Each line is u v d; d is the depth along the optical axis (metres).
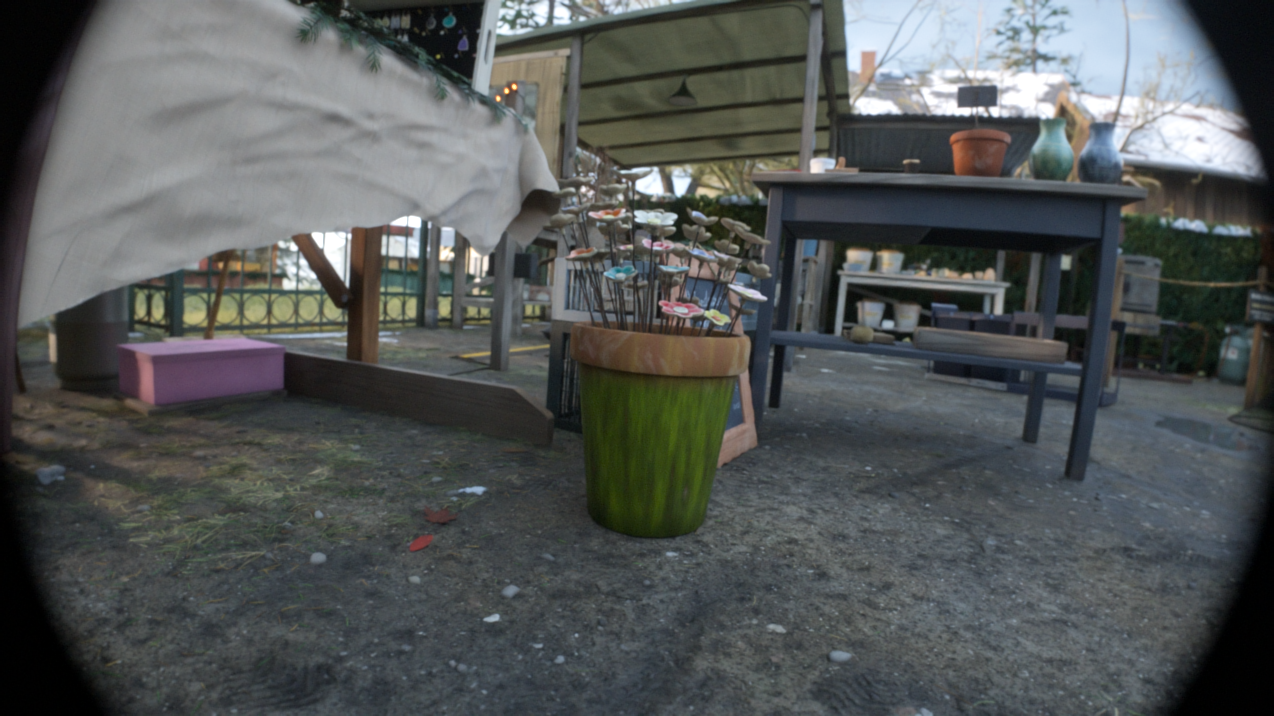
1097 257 1.324
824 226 1.644
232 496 0.883
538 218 1.510
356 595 0.655
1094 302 1.323
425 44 1.423
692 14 3.262
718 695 0.537
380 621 0.609
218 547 0.719
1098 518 1.073
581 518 0.951
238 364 1.530
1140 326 4.555
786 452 1.468
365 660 0.539
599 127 5.616
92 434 1.086
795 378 2.929
